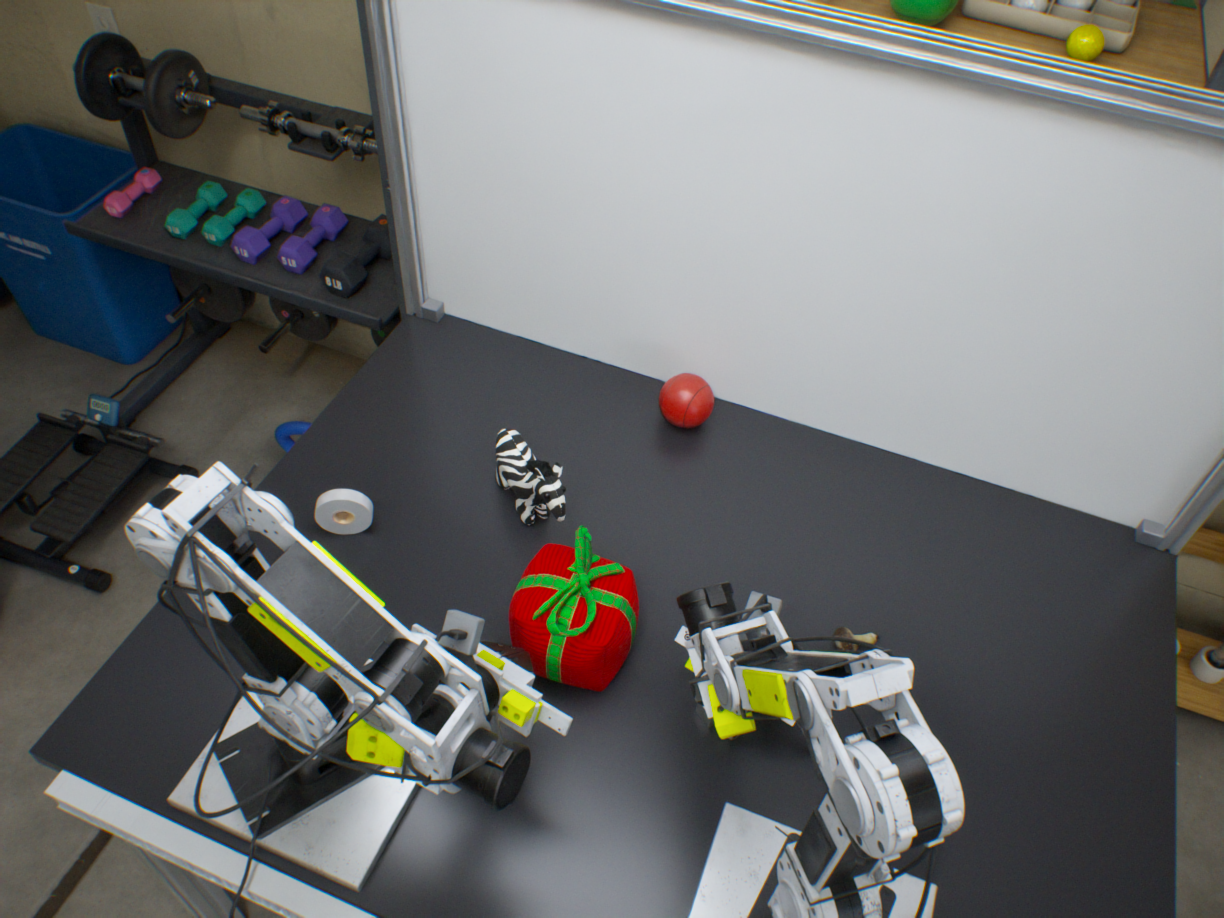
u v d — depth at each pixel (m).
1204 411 1.246
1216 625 2.191
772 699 0.821
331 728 0.975
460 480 1.410
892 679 0.713
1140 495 1.376
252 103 1.982
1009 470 1.435
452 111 1.361
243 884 1.003
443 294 1.627
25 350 2.610
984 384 1.345
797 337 1.411
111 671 1.175
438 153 1.423
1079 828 1.111
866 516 1.407
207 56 2.120
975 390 1.358
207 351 2.647
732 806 1.090
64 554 2.177
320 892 1.022
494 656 0.998
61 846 1.752
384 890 1.024
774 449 1.487
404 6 1.273
